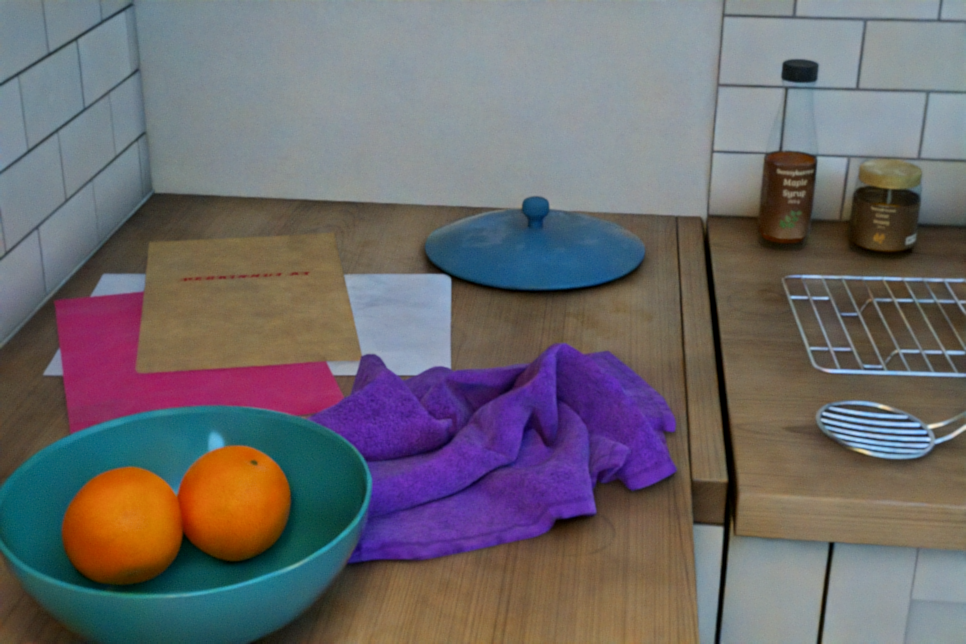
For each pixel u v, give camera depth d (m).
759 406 1.231
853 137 1.612
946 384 1.273
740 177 1.644
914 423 1.202
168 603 0.824
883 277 1.445
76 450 0.999
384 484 1.046
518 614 0.952
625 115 1.638
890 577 1.153
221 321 1.376
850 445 1.145
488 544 1.025
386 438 1.114
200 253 1.546
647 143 1.648
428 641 0.924
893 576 1.152
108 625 0.840
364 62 1.644
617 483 1.110
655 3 1.583
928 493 1.101
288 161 1.703
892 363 1.312
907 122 1.599
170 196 1.720
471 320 1.392
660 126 1.638
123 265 1.515
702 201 1.669
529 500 1.051
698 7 1.580
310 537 0.996
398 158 1.687
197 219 1.647
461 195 1.697
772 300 1.444
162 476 1.033
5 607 0.956
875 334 1.370
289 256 1.540
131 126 1.649
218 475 0.945
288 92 1.668
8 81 1.320
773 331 1.375
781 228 1.560
